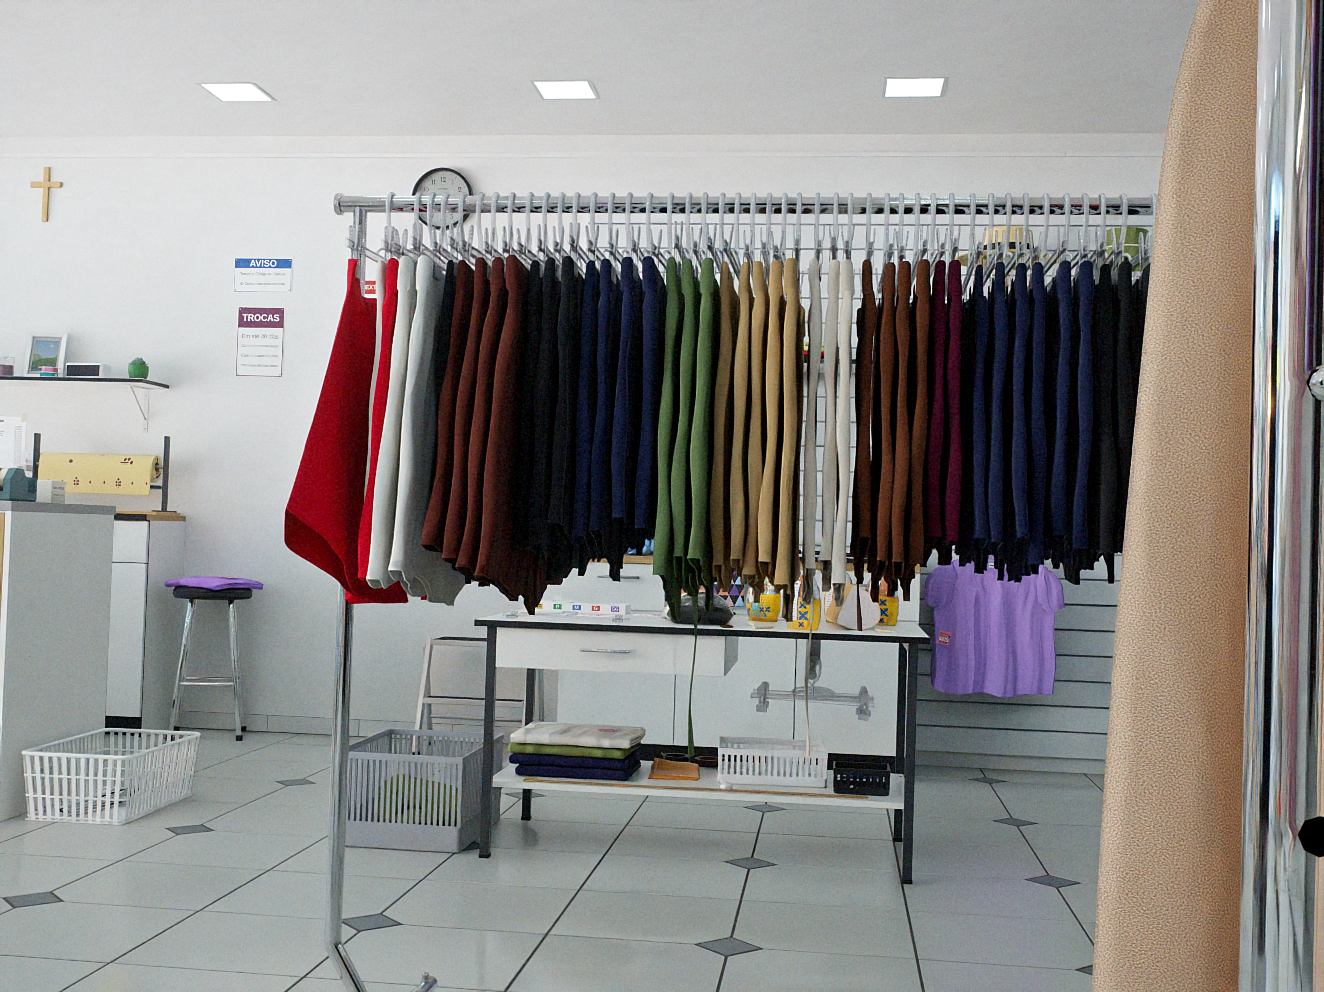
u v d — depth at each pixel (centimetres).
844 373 183.8
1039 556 180.4
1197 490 50.8
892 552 190.5
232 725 600.3
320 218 603.4
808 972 289.3
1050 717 558.0
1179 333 51.6
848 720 527.0
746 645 532.5
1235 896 49.9
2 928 302.1
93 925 306.5
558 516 185.9
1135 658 51.8
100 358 613.5
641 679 536.9
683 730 534.4
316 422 188.3
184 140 612.0
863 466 184.5
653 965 290.7
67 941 294.4
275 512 601.6
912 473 182.1
